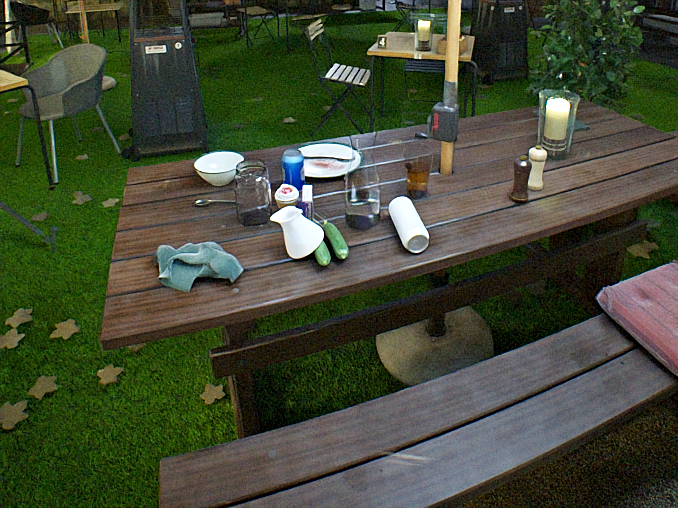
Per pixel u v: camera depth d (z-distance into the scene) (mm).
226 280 1045
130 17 3087
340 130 3834
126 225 1238
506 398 1065
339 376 1626
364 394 1559
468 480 877
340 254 1099
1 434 1311
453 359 1585
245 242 1185
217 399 1516
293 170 1400
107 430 1375
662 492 1164
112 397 1497
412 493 855
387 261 1119
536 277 1546
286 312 1926
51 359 1626
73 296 1953
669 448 1289
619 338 1223
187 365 1650
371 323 1325
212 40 7099
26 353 1640
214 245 1124
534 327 1838
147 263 1091
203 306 963
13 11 6137
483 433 979
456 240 1197
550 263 1556
